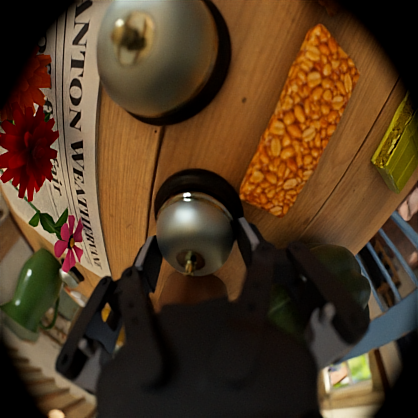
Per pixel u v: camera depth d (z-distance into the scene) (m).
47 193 0.124
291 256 0.071
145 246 0.104
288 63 0.057
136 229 0.154
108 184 0.121
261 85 0.069
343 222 0.122
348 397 2.081
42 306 0.191
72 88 0.060
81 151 0.094
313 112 0.061
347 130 0.070
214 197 0.104
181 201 0.099
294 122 0.068
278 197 0.101
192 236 0.095
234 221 0.115
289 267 0.073
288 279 0.076
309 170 0.084
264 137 0.084
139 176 0.115
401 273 1.055
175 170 0.111
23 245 2.125
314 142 0.073
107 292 0.068
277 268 0.075
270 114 0.080
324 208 0.116
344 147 0.079
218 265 0.112
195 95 0.064
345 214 0.116
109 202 0.134
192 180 0.107
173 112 0.077
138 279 0.073
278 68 0.060
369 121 0.059
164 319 0.053
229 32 0.051
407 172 0.055
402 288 0.976
